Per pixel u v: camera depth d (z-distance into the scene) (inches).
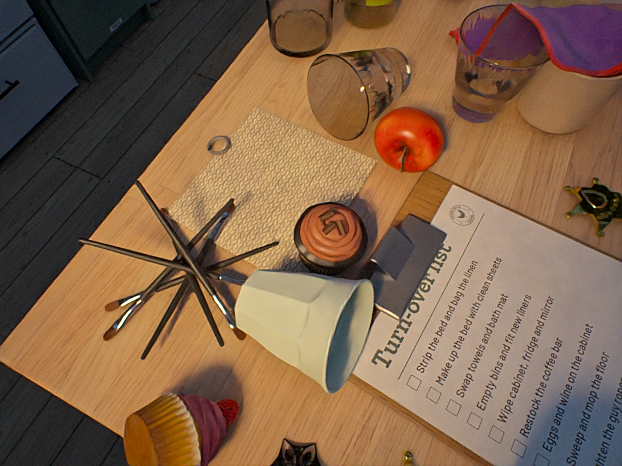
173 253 15.88
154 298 15.08
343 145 18.03
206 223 16.30
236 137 18.24
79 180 60.99
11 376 48.56
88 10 63.63
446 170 17.28
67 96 68.77
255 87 19.75
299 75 20.04
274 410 13.26
